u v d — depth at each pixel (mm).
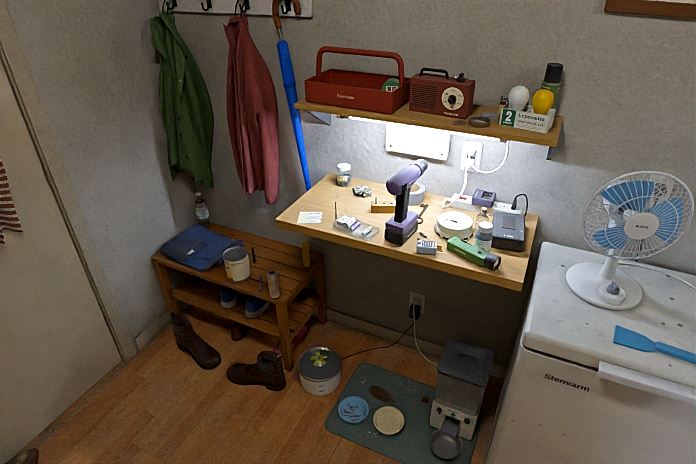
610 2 1204
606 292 1250
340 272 2213
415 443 1813
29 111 1517
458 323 2041
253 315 2139
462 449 1787
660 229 1114
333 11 1579
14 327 1659
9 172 1523
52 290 1770
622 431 1200
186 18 1868
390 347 2254
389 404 1971
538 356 1201
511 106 1330
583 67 1327
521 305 1843
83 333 1949
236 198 2279
